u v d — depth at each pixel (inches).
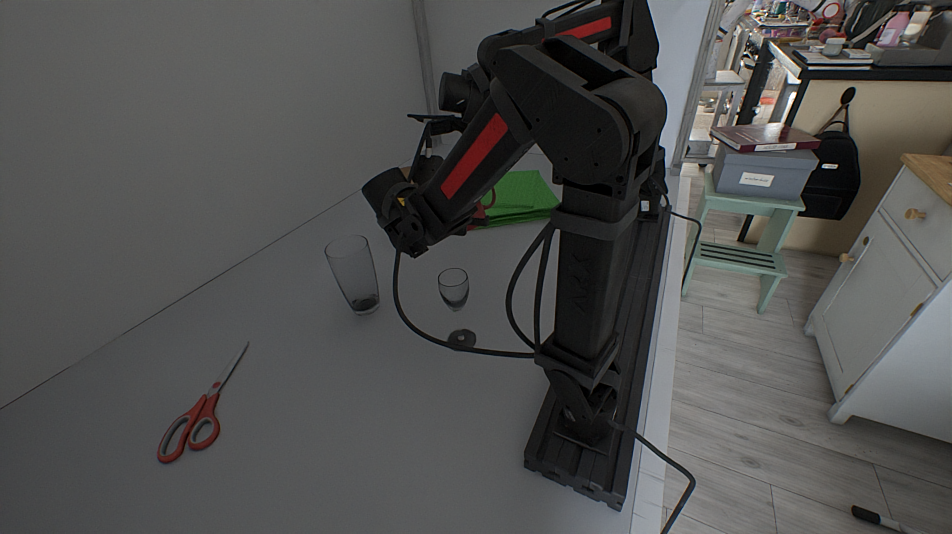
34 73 21.96
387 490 18.17
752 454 46.65
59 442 21.40
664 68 41.69
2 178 21.71
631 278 27.62
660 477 17.97
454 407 21.61
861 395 45.27
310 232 39.56
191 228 31.22
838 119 65.24
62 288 24.96
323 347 26.07
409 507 17.50
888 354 41.29
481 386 22.65
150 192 28.18
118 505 18.40
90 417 22.63
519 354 16.34
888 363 41.82
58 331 25.22
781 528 40.26
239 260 35.52
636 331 23.75
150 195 28.22
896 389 43.03
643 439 17.34
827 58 62.61
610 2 24.35
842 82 62.47
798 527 40.24
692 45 39.48
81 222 25.12
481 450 19.47
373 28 44.30
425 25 50.89
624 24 23.71
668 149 46.04
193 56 28.82
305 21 36.45
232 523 17.42
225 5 30.04
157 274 29.71
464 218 17.45
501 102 11.38
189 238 31.25
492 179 14.19
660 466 18.38
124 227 27.23
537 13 44.35
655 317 26.39
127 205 27.12
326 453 19.87
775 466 45.35
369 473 18.88
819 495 42.56
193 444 20.32
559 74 9.54
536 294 13.86
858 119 64.12
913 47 59.97
